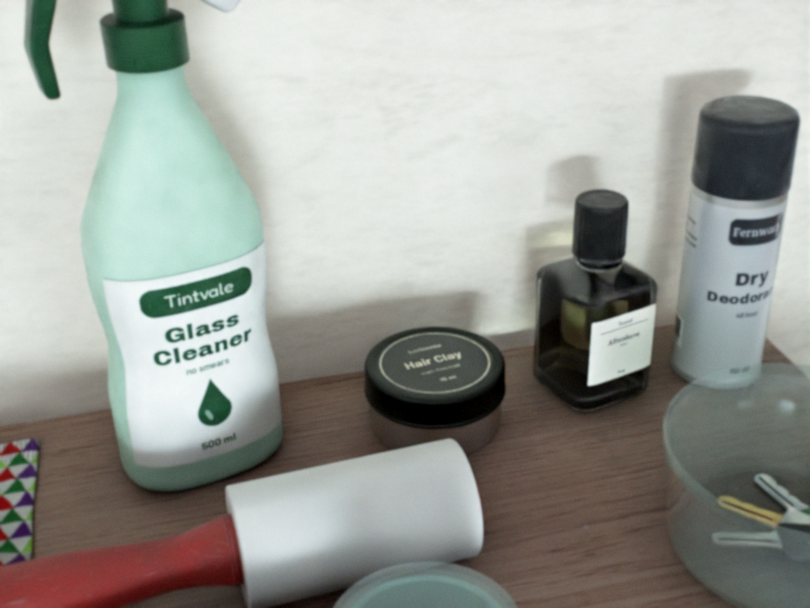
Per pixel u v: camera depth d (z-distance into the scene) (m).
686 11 0.588
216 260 0.482
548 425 0.573
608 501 0.519
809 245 0.683
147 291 0.474
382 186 0.594
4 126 0.531
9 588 0.428
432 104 0.578
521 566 0.483
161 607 0.466
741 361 0.591
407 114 0.578
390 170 0.591
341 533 0.444
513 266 0.638
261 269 0.504
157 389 0.501
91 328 0.592
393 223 0.606
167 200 0.465
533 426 0.572
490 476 0.537
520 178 0.612
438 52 0.566
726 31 0.600
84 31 0.519
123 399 0.508
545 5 0.568
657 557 0.486
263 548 0.436
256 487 0.453
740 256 0.559
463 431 0.543
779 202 0.551
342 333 0.632
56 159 0.545
